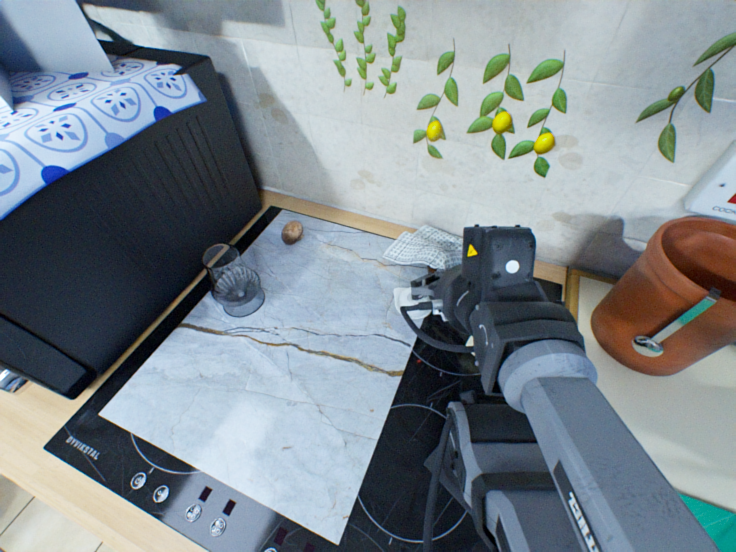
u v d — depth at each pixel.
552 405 0.176
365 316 0.531
